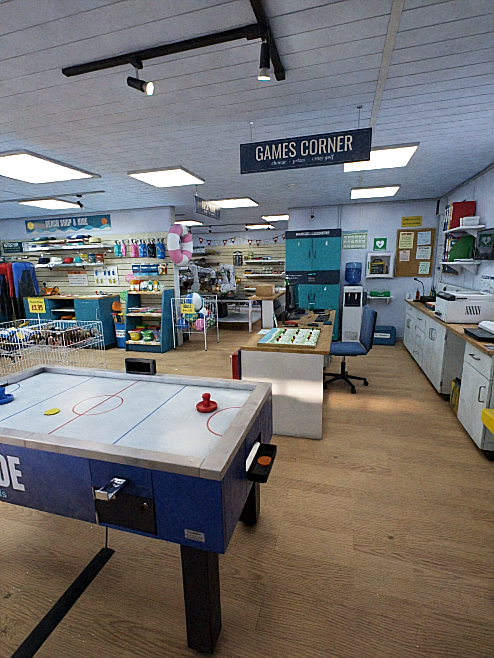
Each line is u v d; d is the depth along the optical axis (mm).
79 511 1184
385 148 2740
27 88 1744
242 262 9919
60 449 1146
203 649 1179
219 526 1020
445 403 3241
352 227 5584
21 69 1576
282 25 1323
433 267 5368
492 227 3327
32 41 1383
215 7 1222
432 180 4008
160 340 5258
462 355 3164
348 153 2094
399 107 2061
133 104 1944
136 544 1687
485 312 2997
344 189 4400
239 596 1411
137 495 1089
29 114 2040
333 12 1260
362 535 1710
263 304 3339
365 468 2259
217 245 10005
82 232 5877
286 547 1648
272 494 2027
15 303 6318
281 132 2415
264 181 3865
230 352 5274
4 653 1222
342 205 5546
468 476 2151
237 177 3656
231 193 4487
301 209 5753
